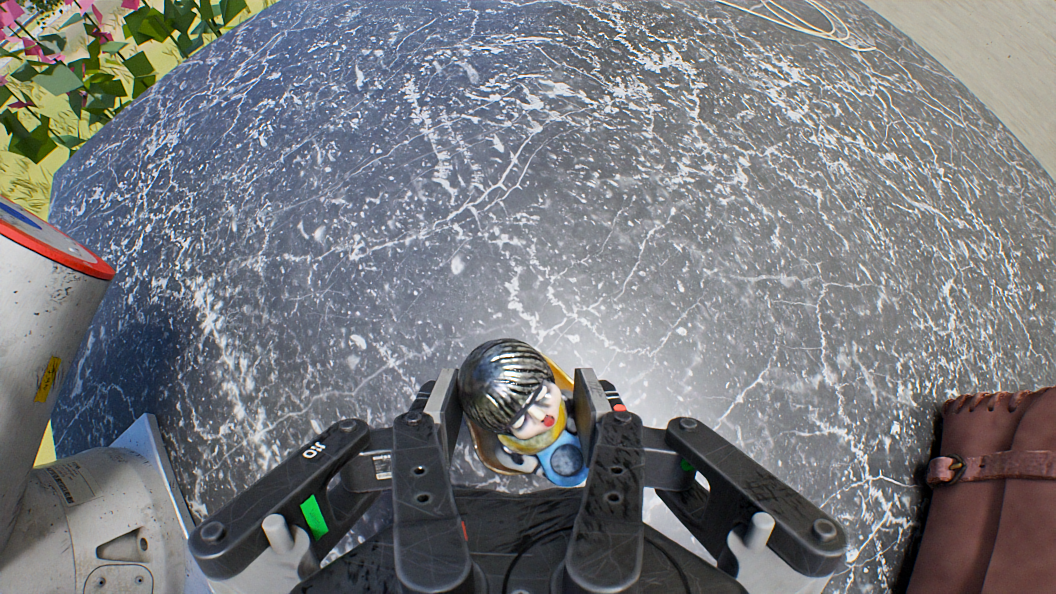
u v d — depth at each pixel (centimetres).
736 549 6.3
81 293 10.6
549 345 23.3
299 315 24.5
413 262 25.6
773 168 27.8
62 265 9.3
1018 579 8.2
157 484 18.5
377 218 26.9
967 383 20.4
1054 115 26.8
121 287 26.1
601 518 6.2
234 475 20.7
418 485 7.2
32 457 9.5
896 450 19.4
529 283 24.8
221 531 5.5
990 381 20.1
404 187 27.8
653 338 23.2
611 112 29.9
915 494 18.0
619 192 27.0
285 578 5.6
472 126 29.7
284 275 25.6
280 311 24.7
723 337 23.1
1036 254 24.3
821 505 18.8
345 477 9.7
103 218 29.5
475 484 20.6
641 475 7.4
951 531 13.7
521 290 24.6
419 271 25.3
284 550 6.2
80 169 33.3
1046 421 10.4
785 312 23.4
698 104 30.4
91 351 24.0
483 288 24.7
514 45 33.7
